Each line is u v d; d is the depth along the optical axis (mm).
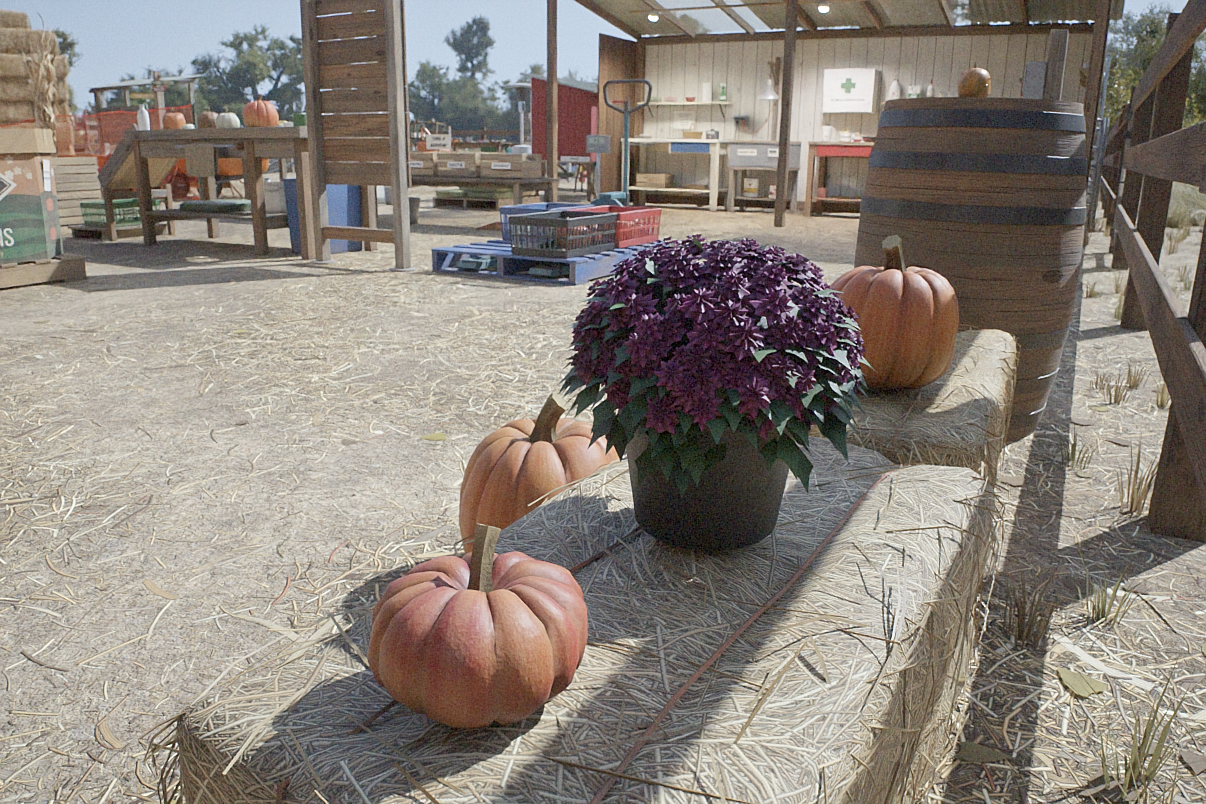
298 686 652
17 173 4482
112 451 2140
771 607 753
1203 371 1261
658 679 658
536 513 959
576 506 967
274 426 2354
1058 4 8548
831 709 623
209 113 6070
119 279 4907
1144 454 2223
